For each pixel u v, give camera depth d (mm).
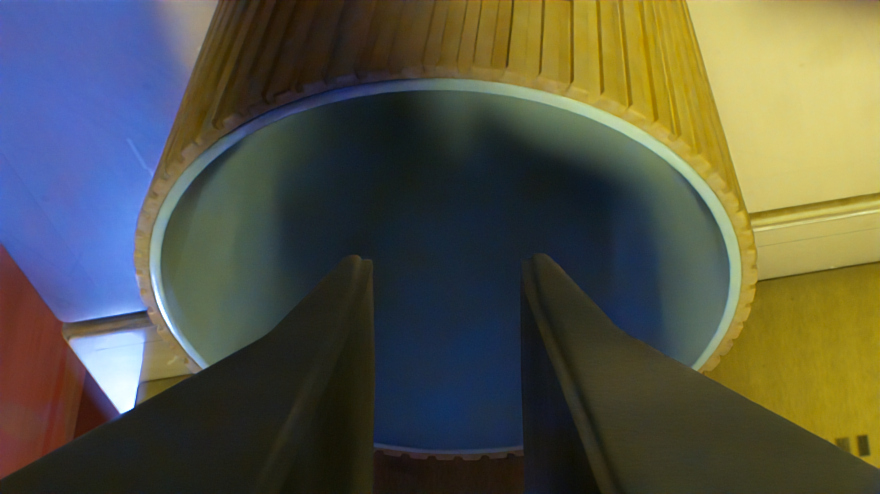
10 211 460
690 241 328
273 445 122
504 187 373
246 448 122
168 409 130
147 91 426
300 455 124
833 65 416
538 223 365
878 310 458
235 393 133
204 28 410
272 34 286
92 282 482
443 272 363
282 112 273
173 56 417
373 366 175
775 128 432
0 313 603
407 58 267
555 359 142
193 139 280
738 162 442
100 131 437
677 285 330
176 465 119
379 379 348
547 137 375
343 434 147
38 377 619
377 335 353
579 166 367
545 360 146
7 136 439
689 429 125
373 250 362
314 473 131
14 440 596
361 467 160
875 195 456
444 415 346
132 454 121
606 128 365
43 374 623
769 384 454
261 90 273
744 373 458
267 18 289
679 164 280
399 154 376
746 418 127
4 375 597
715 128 298
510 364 351
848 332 457
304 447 126
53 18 409
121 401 524
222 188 335
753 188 449
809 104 426
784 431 124
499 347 353
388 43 270
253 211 344
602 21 284
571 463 130
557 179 369
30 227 465
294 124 363
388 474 470
